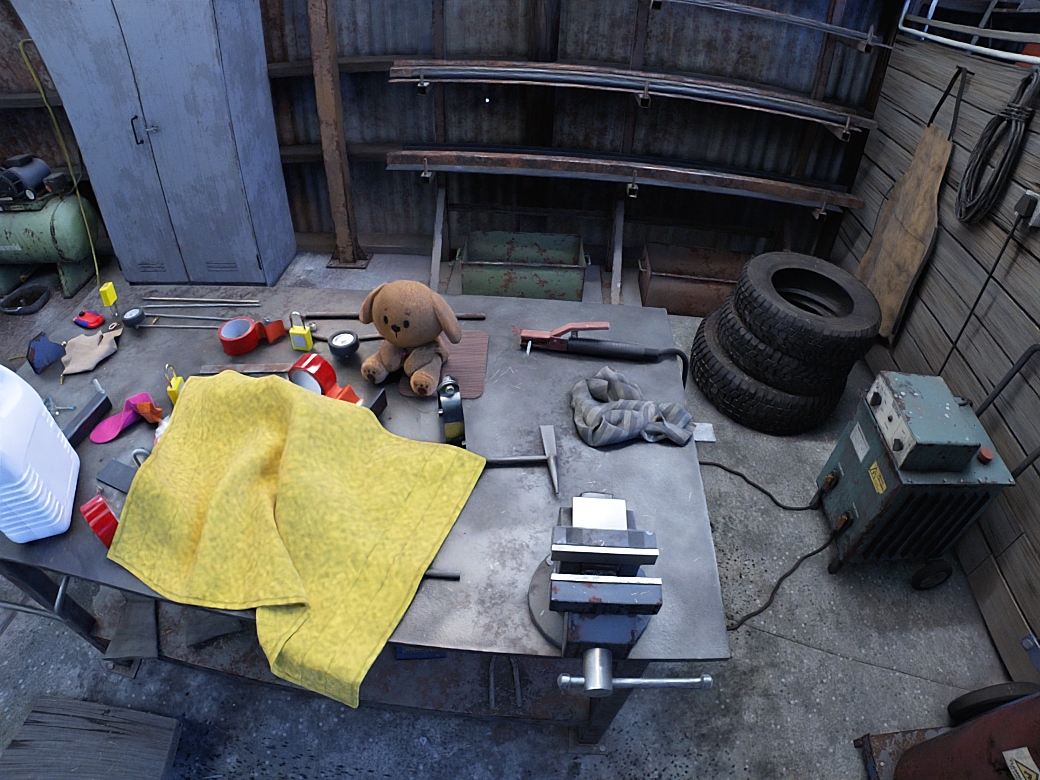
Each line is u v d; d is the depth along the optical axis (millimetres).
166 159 2167
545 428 975
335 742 1241
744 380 2041
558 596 602
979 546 1517
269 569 726
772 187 2297
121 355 1086
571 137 2658
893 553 1497
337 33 2326
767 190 2309
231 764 1155
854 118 2068
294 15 2248
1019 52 2070
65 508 750
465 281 2587
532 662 1223
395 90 2516
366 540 784
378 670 1186
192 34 1797
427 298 971
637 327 1215
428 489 870
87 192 2860
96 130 2049
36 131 2579
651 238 3002
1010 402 1442
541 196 2738
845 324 1792
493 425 987
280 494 779
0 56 2323
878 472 1416
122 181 2231
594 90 2488
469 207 2758
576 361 1123
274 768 1166
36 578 985
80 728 1060
